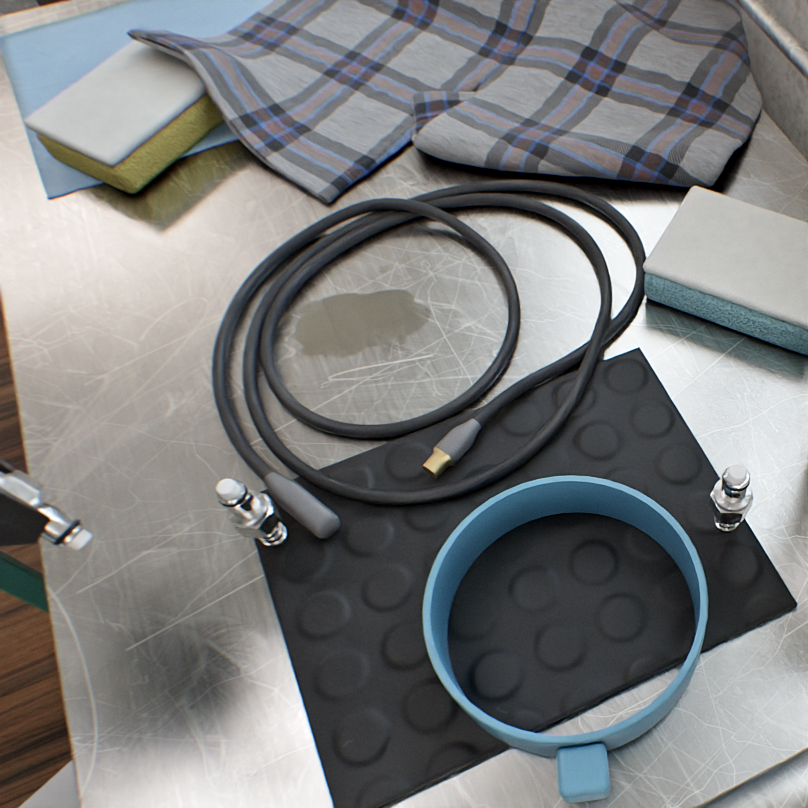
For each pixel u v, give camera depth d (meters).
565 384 0.379
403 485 0.353
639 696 0.314
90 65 0.492
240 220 0.433
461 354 0.392
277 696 0.312
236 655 0.320
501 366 0.383
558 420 0.362
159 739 0.304
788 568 0.341
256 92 0.457
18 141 0.460
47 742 1.130
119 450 0.364
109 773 0.298
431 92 0.470
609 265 0.421
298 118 0.464
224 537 0.344
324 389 0.381
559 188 0.439
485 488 0.352
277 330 0.398
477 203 0.436
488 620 0.324
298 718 0.309
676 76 0.470
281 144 0.451
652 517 0.323
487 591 0.330
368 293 0.410
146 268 0.416
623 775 0.300
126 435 0.368
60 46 0.500
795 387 0.385
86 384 0.381
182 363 0.388
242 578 0.335
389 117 0.466
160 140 0.437
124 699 0.311
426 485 0.353
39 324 0.398
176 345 0.393
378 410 0.376
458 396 0.373
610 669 0.315
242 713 0.309
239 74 0.452
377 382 0.384
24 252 0.420
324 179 0.441
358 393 0.380
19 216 0.432
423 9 0.507
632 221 0.436
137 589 0.333
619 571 0.334
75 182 0.444
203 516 0.349
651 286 0.397
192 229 0.429
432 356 0.391
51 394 0.378
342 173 0.444
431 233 0.430
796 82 0.551
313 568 0.334
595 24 0.481
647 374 0.383
